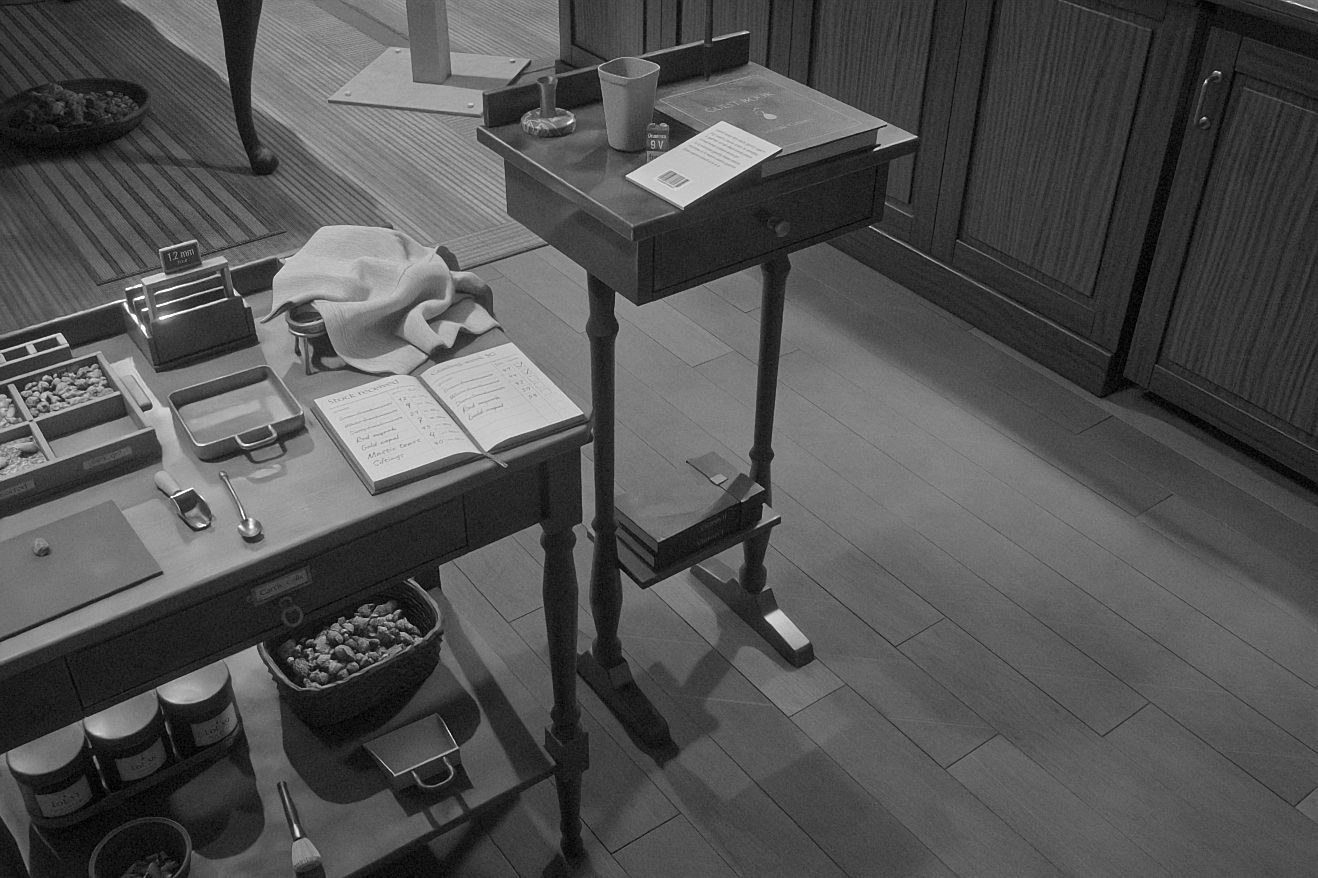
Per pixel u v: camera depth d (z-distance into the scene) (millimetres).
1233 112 2357
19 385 1394
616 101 1545
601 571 1939
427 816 1637
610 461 1829
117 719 1616
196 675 1679
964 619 2252
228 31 3437
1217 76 2340
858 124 1603
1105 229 2675
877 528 2451
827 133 1578
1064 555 2394
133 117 3845
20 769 1547
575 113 1689
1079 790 1950
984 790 1950
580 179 1523
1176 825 1898
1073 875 1827
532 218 1663
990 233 2940
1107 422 2748
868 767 1984
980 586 2322
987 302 2998
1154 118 2485
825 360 2933
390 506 1279
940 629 2232
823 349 2971
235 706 1711
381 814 1639
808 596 2296
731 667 2154
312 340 1528
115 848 1537
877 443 2674
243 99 3568
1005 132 2803
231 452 1343
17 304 3086
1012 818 1908
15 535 1233
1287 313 2398
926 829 1890
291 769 1695
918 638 2213
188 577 1189
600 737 2027
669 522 1937
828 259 3327
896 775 1972
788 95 1679
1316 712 2081
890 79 3029
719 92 1684
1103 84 2557
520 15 4886
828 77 3198
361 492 1295
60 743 1582
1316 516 2496
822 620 2247
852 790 1948
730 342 2990
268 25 4772
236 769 1693
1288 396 2455
